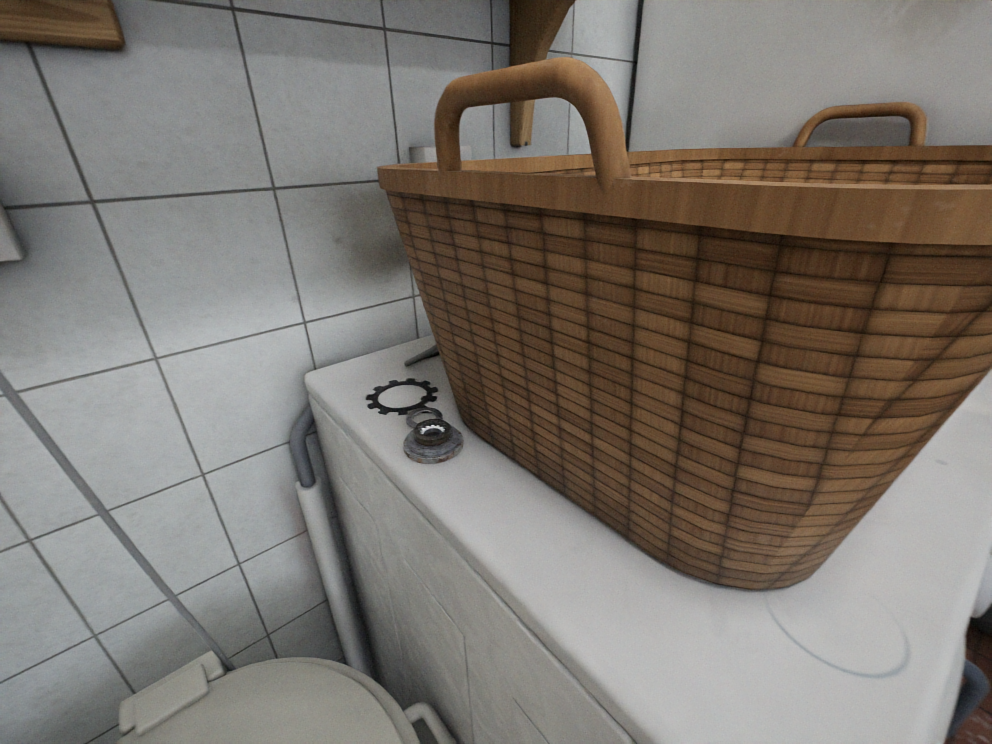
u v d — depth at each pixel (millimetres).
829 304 147
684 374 198
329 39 458
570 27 636
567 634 243
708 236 162
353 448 457
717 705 210
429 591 403
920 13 477
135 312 433
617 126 172
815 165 560
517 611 273
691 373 195
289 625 680
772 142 614
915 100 499
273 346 526
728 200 149
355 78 485
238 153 442
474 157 609
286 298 517
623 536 300
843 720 203
